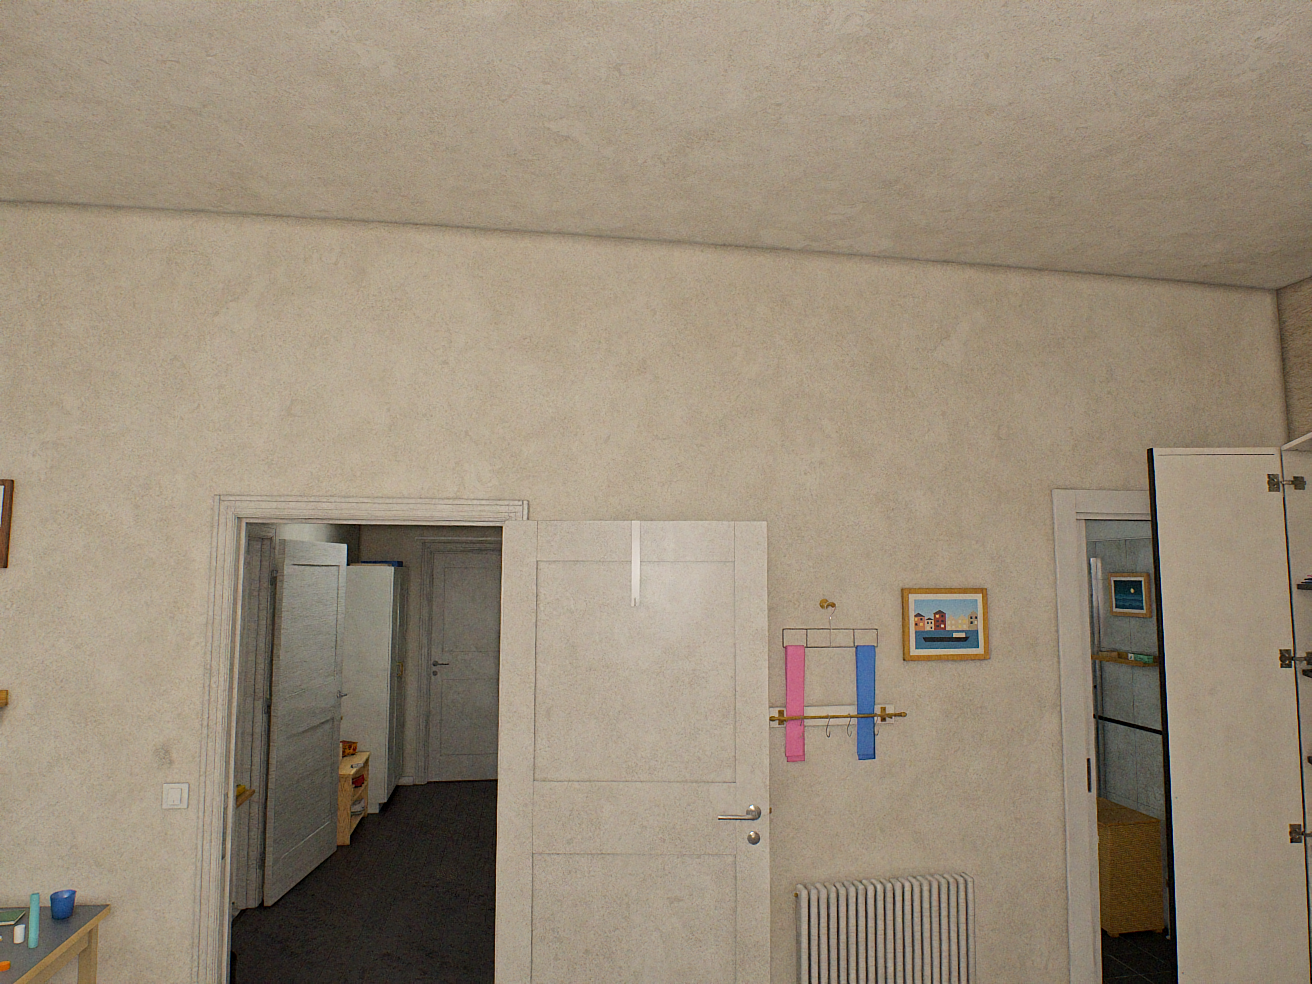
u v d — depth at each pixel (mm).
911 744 3137
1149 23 1876
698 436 3124
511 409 3017
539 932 2750
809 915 2917
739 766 2792
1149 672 4356
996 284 3404
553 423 3037
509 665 2836
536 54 2022
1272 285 3590
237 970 3708
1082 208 2858
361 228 2994
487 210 2910
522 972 2728
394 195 2790
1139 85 2122
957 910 3010
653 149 2485
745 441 3152
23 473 2721
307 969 3735
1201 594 3131
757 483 3143
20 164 2543
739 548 2870
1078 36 1930
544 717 2825
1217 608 3121
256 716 4523
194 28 1909
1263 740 3057
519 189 2749
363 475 2906
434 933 4141
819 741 3079
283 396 2888
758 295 3223
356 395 2930
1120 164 2542
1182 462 3189
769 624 3094
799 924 2913
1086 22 1879
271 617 4643
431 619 7305
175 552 2776
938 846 3113
